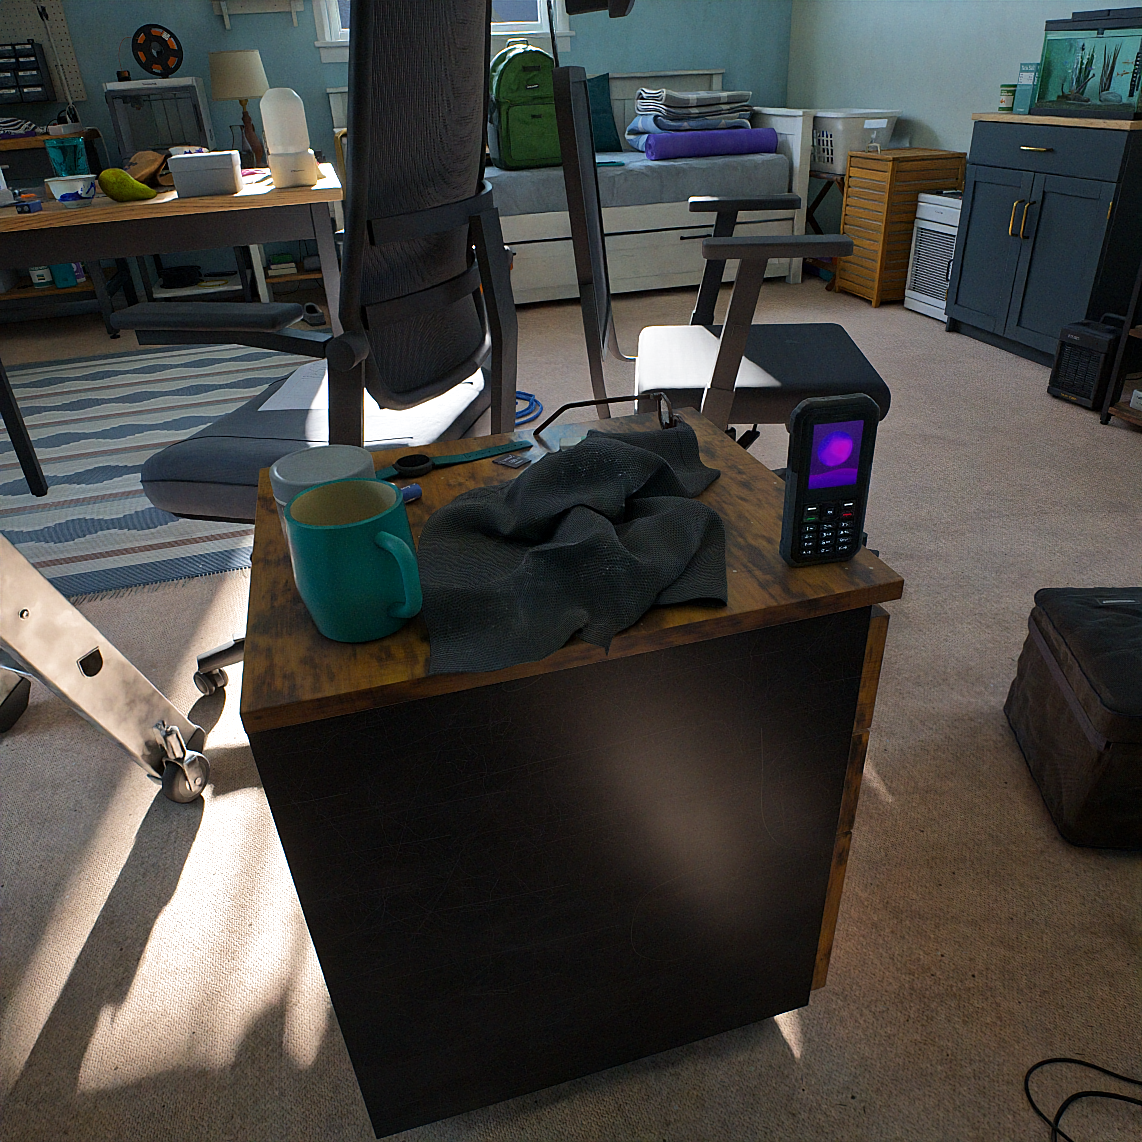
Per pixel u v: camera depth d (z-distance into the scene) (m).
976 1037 0.919
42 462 2.494
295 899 1.117
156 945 1.062
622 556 0.598
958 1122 0.844
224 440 1.246
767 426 2.505
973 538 1.878
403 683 0.554
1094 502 2.004
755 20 4.476
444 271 1.199
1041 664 1.228
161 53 3.702
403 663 0.569
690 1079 0.895
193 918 1.096
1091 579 1.712
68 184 1.523
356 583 0.558
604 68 4.389
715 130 3.885
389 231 1.014
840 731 0.702
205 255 4.286
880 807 1.214
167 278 3.965
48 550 2.002
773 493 0.770
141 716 1.214
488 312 1.186
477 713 0.588
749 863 0.751
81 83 3.788
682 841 0.712
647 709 0.630
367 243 1.025
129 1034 0.960
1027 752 1.250
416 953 0.686
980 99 3.361
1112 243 2.536
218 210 1.596
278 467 0.677
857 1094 0.873
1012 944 1.014
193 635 1.671
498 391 1.242
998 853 1.133
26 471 2.234
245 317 0.967
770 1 4.451
